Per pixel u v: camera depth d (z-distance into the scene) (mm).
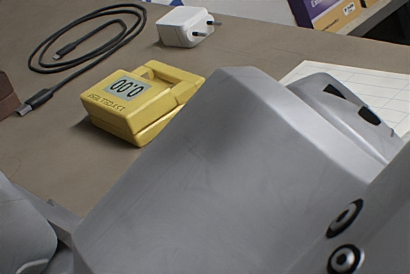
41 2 1282
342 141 154
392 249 125
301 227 148
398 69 803
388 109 737
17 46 1181
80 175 858
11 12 1296
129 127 848
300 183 151
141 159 172
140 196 163
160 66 923
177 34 986
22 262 286
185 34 977
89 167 864
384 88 765
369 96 764
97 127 921
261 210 152
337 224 136
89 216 173
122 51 1046
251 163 155
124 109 855
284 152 153
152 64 934
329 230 138
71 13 1203
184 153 162
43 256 299
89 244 165
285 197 151
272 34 944
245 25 983
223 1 1723
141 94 867
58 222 326
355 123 164
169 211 158
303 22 1858
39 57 1113
